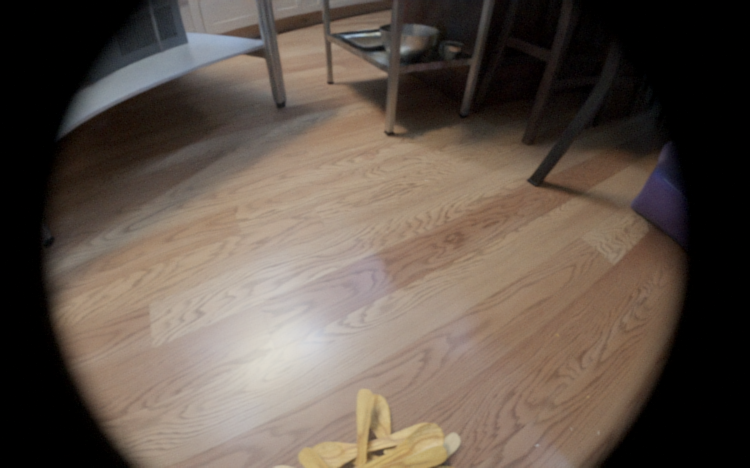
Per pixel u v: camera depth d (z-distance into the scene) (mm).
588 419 388
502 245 630
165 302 521
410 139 934
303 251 611
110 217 677
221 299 530
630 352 456
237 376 437
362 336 487
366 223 670
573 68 1213
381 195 740
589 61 1152
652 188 626
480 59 893
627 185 804
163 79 726
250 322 500
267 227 657
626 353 456
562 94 1301
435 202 724
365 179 785
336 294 542
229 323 498
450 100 1162
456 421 399
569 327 496
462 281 565
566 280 567
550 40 1040
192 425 384
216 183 768
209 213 687
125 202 716
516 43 843
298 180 778
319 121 1012
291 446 375
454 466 359
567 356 460
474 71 918
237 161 839
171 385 420
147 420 381
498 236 648
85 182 784
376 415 401
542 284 560
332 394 424
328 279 564
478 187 768
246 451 367
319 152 874
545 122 1064
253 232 646
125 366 433
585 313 515
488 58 967
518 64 1052
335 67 1431
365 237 640
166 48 961
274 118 1029
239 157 854
